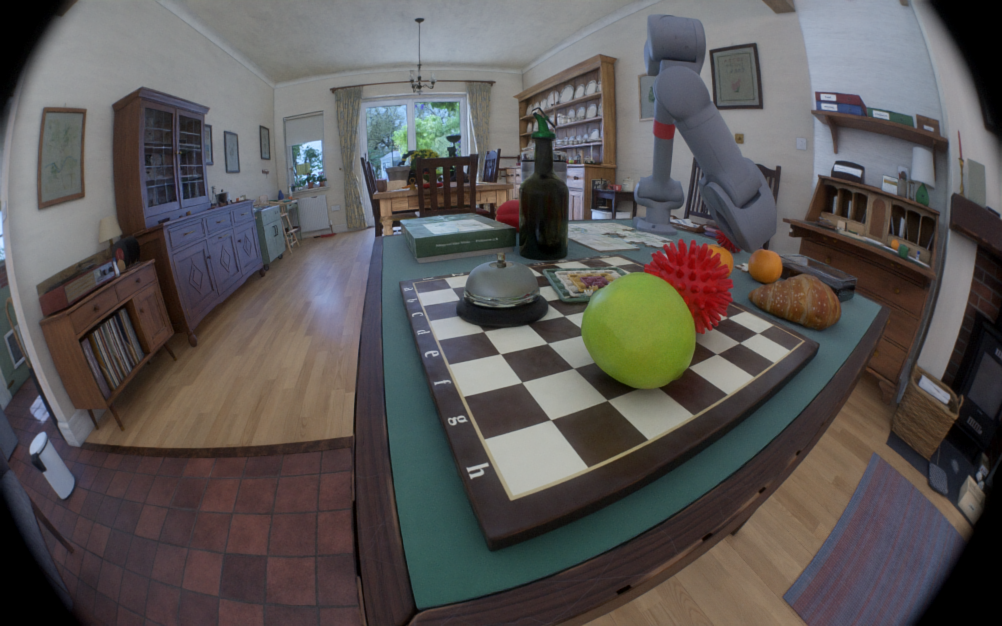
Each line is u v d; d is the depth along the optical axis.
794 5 0.917
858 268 0.996
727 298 0.213
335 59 3.782
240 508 0.694
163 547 0.430
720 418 0.152
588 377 0.201
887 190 0.837
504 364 0.219
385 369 0.238
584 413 0.170
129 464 0.649
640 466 0.131
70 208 0.612
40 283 0.405
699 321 0.219
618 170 3.629
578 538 0.113
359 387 0.215
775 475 0.117
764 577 0.440
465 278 0.390
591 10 2.738
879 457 0.566
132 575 0.256
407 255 0.566
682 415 0.159
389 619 0.077
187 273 1.617
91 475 0.466
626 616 0.475
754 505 0.118
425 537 0.115
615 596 0.084
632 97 3.050
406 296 0.340
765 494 0.121
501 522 0.111
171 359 1.455
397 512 0.128
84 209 0.749
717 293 0.214
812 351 0.198
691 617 0.422
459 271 0.465
